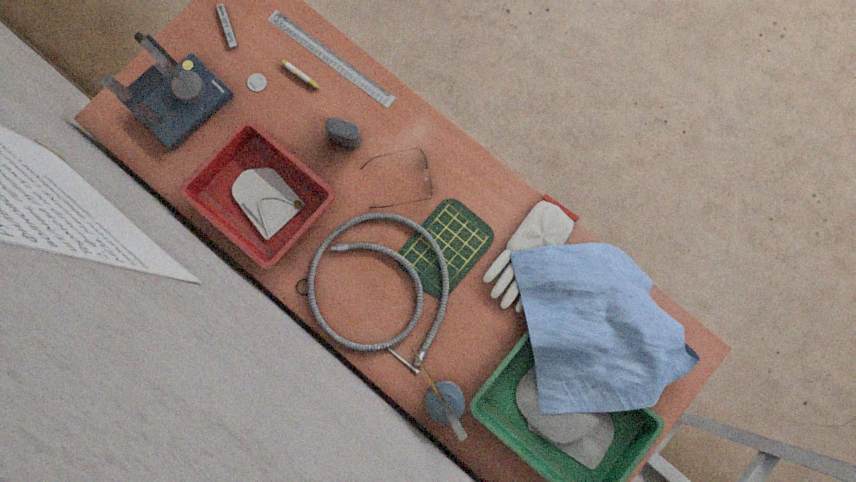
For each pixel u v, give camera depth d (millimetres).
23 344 319
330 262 1099
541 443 1046
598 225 1983
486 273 1077
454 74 2065
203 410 421
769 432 1880
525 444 1045
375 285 1092
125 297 506
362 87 1154
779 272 1964
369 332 1078
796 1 2124
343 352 1072
